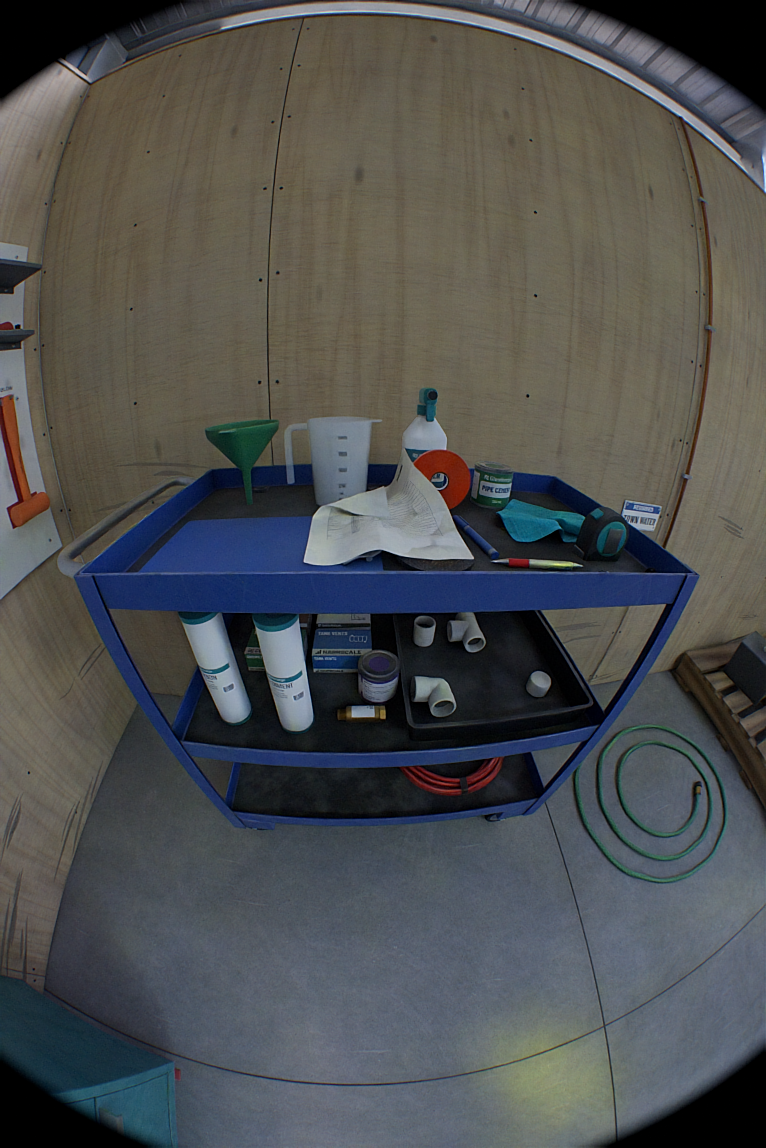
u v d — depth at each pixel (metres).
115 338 0.536
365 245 0.497
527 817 0.827
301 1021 0.322
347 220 0.459
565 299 0.549
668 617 0.366
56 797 0.572
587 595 0.340
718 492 0.805
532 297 0.555
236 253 0.479
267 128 0.276
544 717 0.534
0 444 0.444
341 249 0.500
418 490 0.538
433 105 0.247
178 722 0.510
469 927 0.558
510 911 0.581
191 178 0.334
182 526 0.513
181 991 0.322
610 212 0.384
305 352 0.625
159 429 0.679
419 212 0.450
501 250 0.496
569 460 0.770
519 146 0.308
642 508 0.838
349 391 0.678
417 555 0.413
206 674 0.483
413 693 0.630
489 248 0.495
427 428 0.543
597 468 0.780
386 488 0.631
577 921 0.510
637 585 0.337
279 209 0.429
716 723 0.944
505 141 0.304
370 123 0.292
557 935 0.490
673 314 0.518
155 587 0.309
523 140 0.293
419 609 0.337
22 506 0.527
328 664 0.670
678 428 0.701
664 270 0.448
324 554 0.428
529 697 0.623
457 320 0.596
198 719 0.554
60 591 0.742
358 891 0.659
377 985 0.428
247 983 0.394
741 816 0.579
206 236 0.441
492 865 0.709
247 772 0.770
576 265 0.495
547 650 0.707
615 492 0.817
